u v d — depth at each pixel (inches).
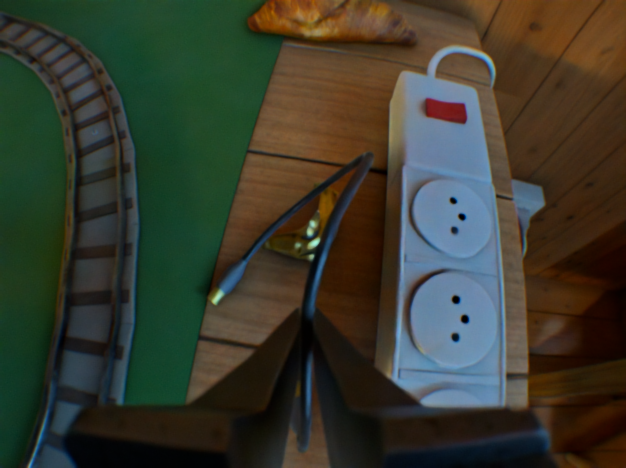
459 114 8.54
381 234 8.96
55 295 7.47
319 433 6.99
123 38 11.38
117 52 11.02
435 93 9.08
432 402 5.87
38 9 12.18
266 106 10.38
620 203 24.11
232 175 9.19
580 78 15.35
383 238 8.92
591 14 12.26
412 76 9.28
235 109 10.13
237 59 11.08
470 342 6.36
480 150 8.40
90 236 8.00
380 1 13.65
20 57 10.60
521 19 13.42
